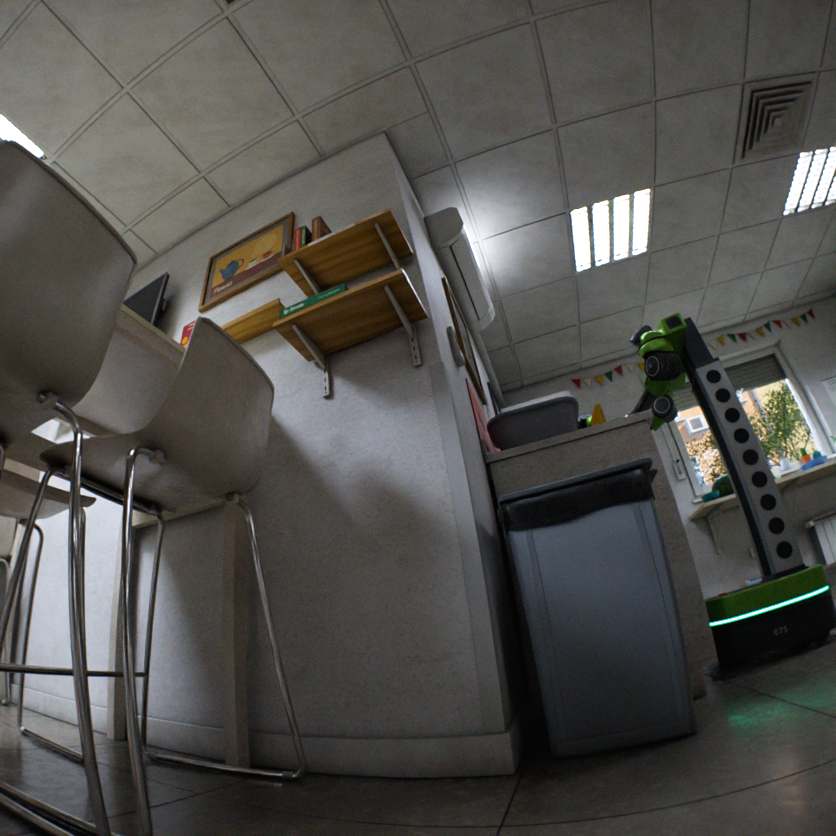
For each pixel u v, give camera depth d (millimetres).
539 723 1072
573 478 946
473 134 1925
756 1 1054
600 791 522
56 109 1502
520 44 1489
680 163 1978
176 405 830
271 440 1356
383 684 910
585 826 420
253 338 1612
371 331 1297
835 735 366
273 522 1227
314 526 1162
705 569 2792
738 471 1334
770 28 1146
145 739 956
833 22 986
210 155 1915
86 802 555
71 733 1099
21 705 1016
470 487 1041
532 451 1418
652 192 2193
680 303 3103
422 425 1141
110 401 1329
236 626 1046
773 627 994
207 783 764
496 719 776
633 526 855
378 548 1056
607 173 2098
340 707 927
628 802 453
